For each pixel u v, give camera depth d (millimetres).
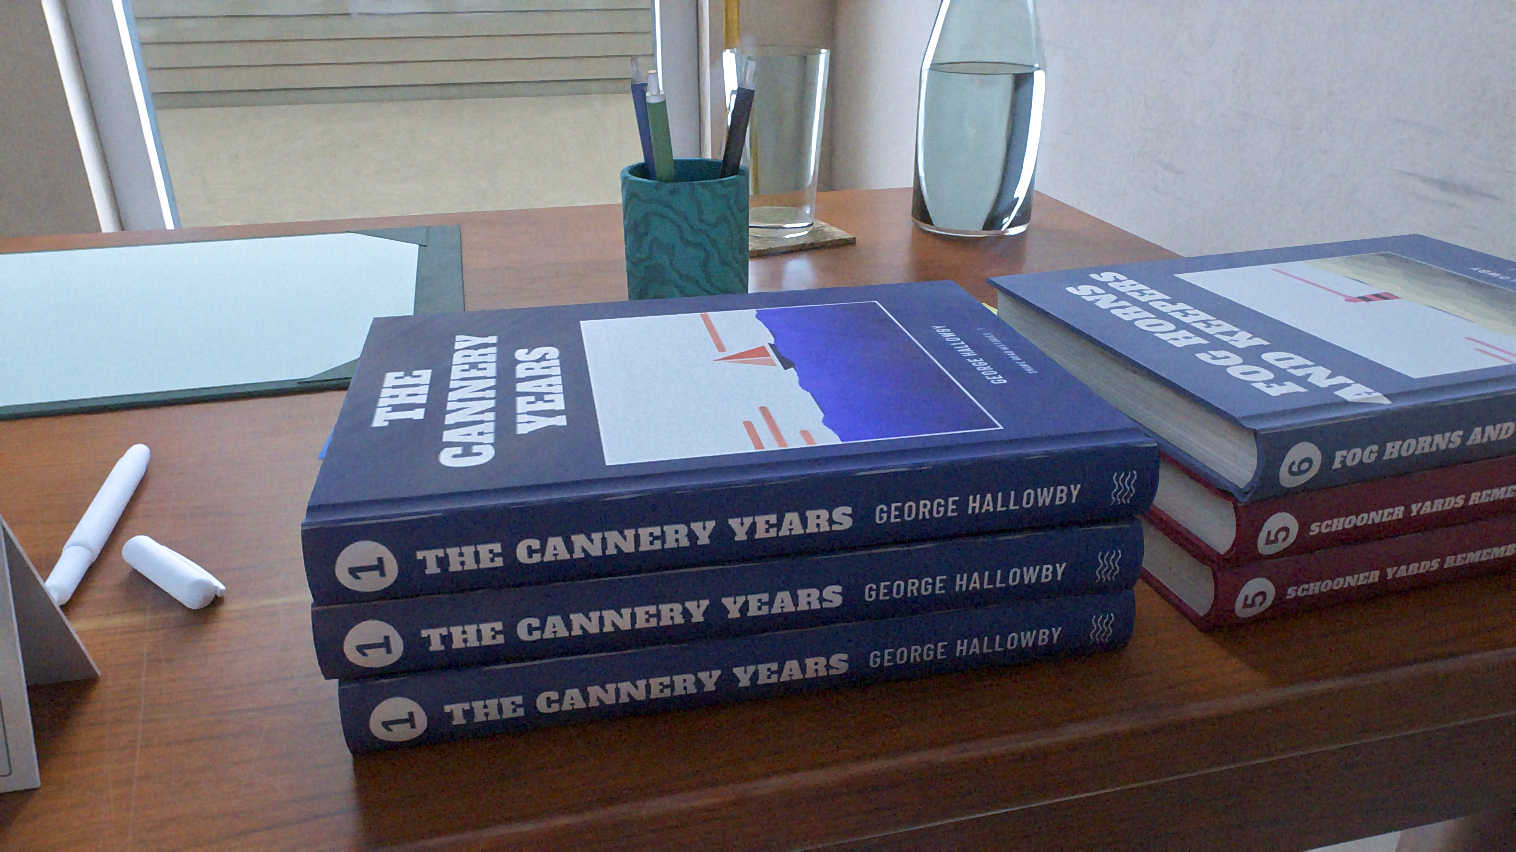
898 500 297
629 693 306
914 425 321
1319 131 720
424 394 344
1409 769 413
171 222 1670
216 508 430
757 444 310
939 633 321
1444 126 626
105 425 502
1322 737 336
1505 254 596
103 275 710
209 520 421
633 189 576
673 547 288
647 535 285
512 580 285
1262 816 403
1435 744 410
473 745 304
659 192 567
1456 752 415
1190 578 359
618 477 292
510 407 334
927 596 311
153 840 272
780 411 331
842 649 316
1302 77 730
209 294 672
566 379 355
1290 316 411
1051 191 1073
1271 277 458
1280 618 359
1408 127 650
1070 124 1026
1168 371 360
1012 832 373
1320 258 484
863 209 890
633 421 324
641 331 397
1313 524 338
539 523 278
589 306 424
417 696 293
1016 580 315
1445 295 435
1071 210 885
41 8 1419
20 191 1501
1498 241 599
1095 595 330
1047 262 746
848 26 1608
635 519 283
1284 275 460
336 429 319
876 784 298
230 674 333
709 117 1692
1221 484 336
